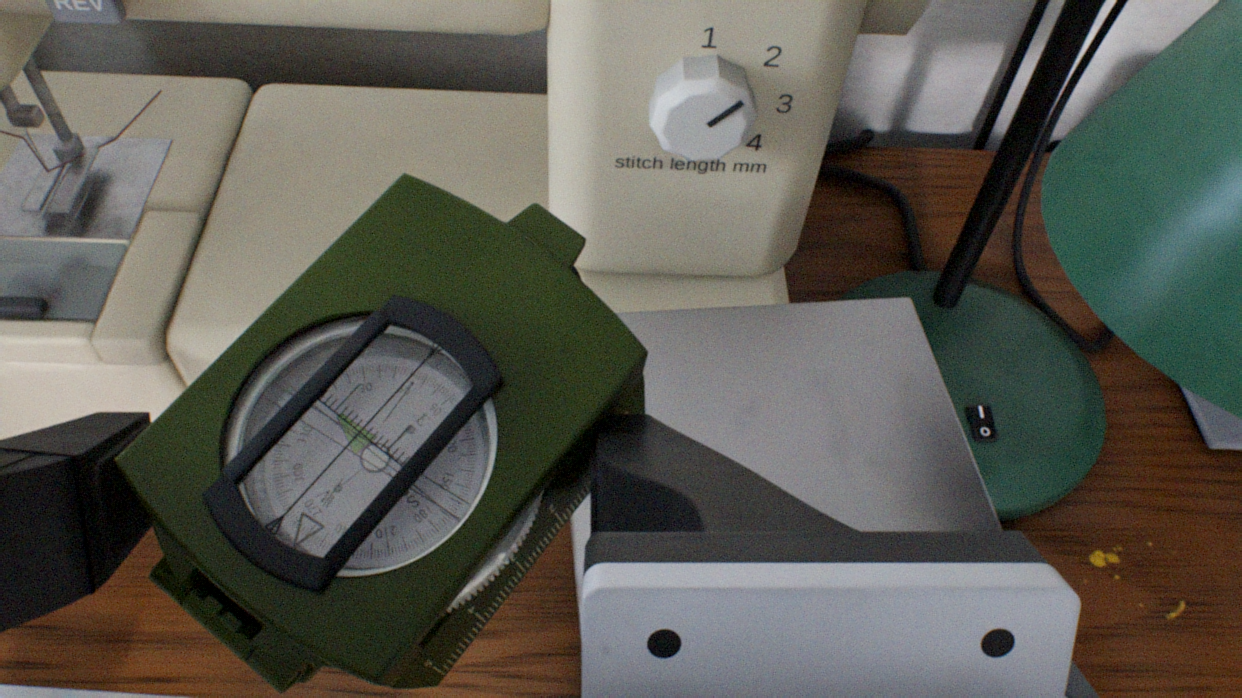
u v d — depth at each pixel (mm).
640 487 128
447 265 150
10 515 127
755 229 385
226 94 481
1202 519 460
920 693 83
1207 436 481
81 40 592
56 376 399
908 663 82
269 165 451
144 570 412
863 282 544
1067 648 82
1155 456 481
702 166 358
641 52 318
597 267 404
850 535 89
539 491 141
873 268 551
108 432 143
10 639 390
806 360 320
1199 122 221
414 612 131
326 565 130
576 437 142
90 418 149
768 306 334
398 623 130
